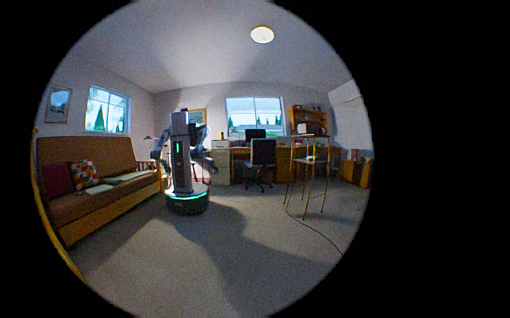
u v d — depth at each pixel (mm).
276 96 2373
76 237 451
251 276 455
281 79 2098
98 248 561
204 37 1148
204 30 999
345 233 352
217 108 2740
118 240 750
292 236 705
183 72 2127
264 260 562
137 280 405
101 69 1233
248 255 649
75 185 846
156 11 540
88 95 1211
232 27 904
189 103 2878
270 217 1083
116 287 283
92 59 911
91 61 941
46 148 484
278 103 2415
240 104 2640
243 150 2144
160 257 661
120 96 1988
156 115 3126
